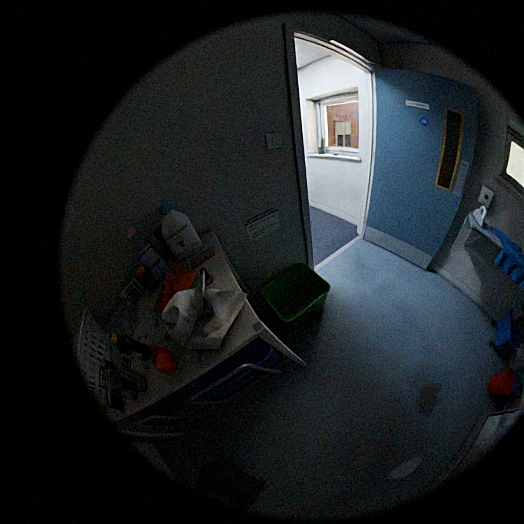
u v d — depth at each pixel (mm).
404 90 407
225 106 281
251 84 254
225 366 796
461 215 860
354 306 1226
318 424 599
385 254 1638
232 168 505
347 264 1566
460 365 645
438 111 376
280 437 516
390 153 958
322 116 1440
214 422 511
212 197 519
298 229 1017
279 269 1103
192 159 353
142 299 313
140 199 258
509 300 541
